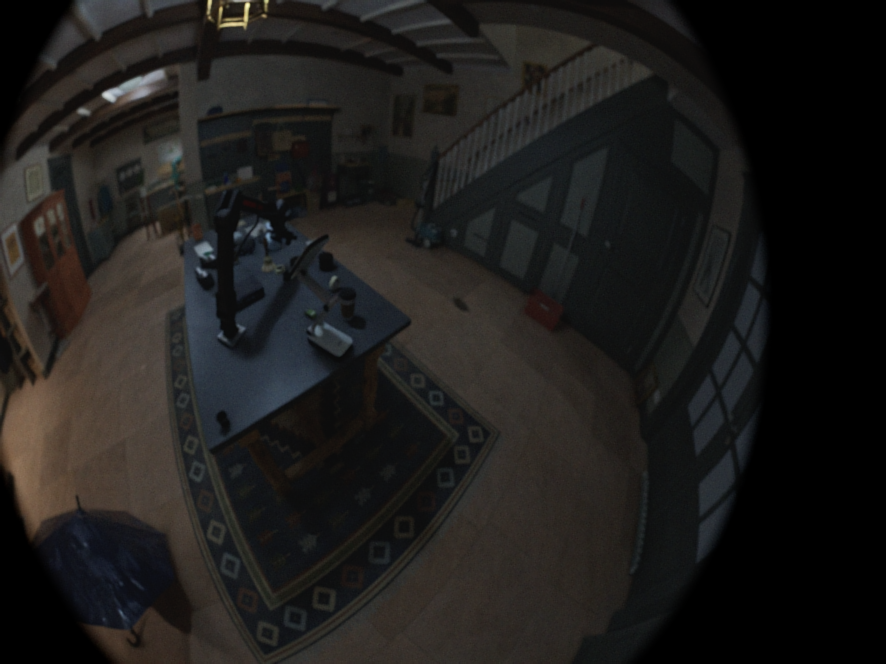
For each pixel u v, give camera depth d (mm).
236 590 588
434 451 1306
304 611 602
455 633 521
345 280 1135
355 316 947
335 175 4198
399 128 4599
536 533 845
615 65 1014
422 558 851
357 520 994
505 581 684
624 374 1693
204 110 2292
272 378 695
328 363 764
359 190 5160
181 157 4269
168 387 1356
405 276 2793
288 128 3408
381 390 1627
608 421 1307
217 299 721
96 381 1106
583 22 580
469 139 2659
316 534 914
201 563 623
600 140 1356
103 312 1784
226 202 685
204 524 788
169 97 2688
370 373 1100
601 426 1289
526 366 1841
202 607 438
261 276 1119
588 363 1855
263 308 939
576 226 1925
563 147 1754
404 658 444
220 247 673
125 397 1151
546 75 1515
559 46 1601
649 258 1256
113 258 2975
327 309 700
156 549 469
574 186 1823
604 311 1895
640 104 743
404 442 1349
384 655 461
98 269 2631
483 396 1617
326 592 696
